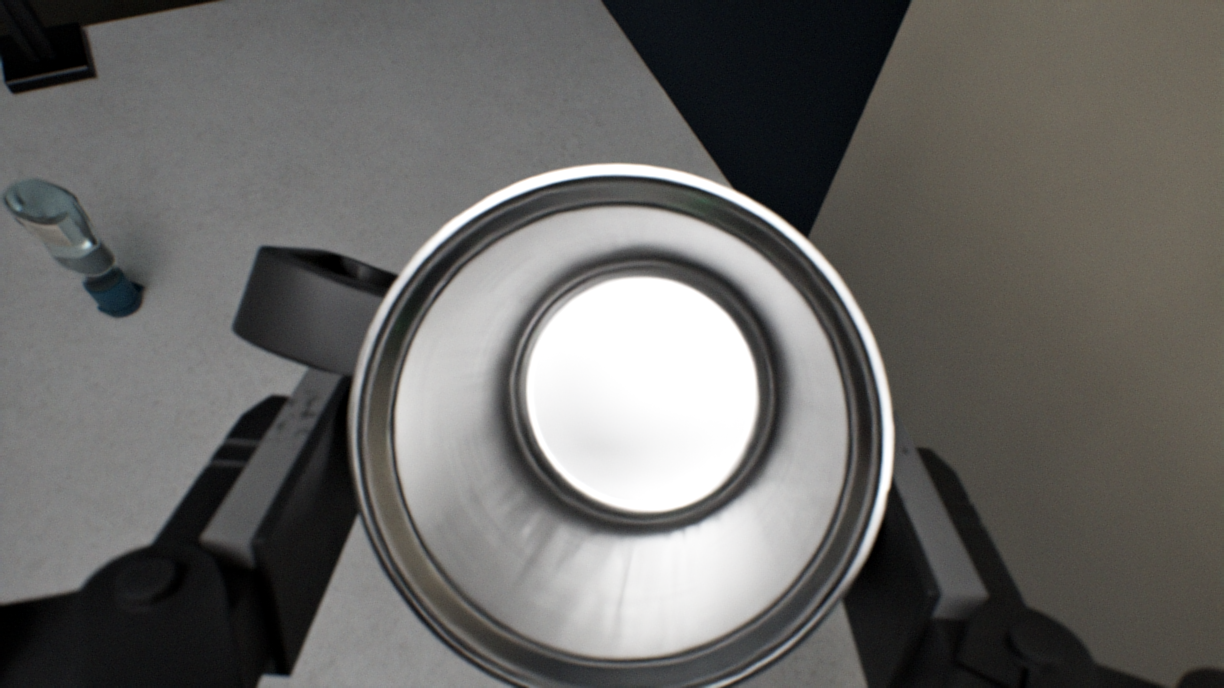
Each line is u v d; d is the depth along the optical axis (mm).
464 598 109
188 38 692
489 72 700
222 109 652
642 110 691
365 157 638
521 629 111
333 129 651
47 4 1824
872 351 100
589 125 676
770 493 150
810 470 127
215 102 655
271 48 694
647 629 118
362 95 673
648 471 182
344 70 687
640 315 181
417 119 664
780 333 150
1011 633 79
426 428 123
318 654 445
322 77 680
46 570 458
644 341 181
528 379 183
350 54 698
